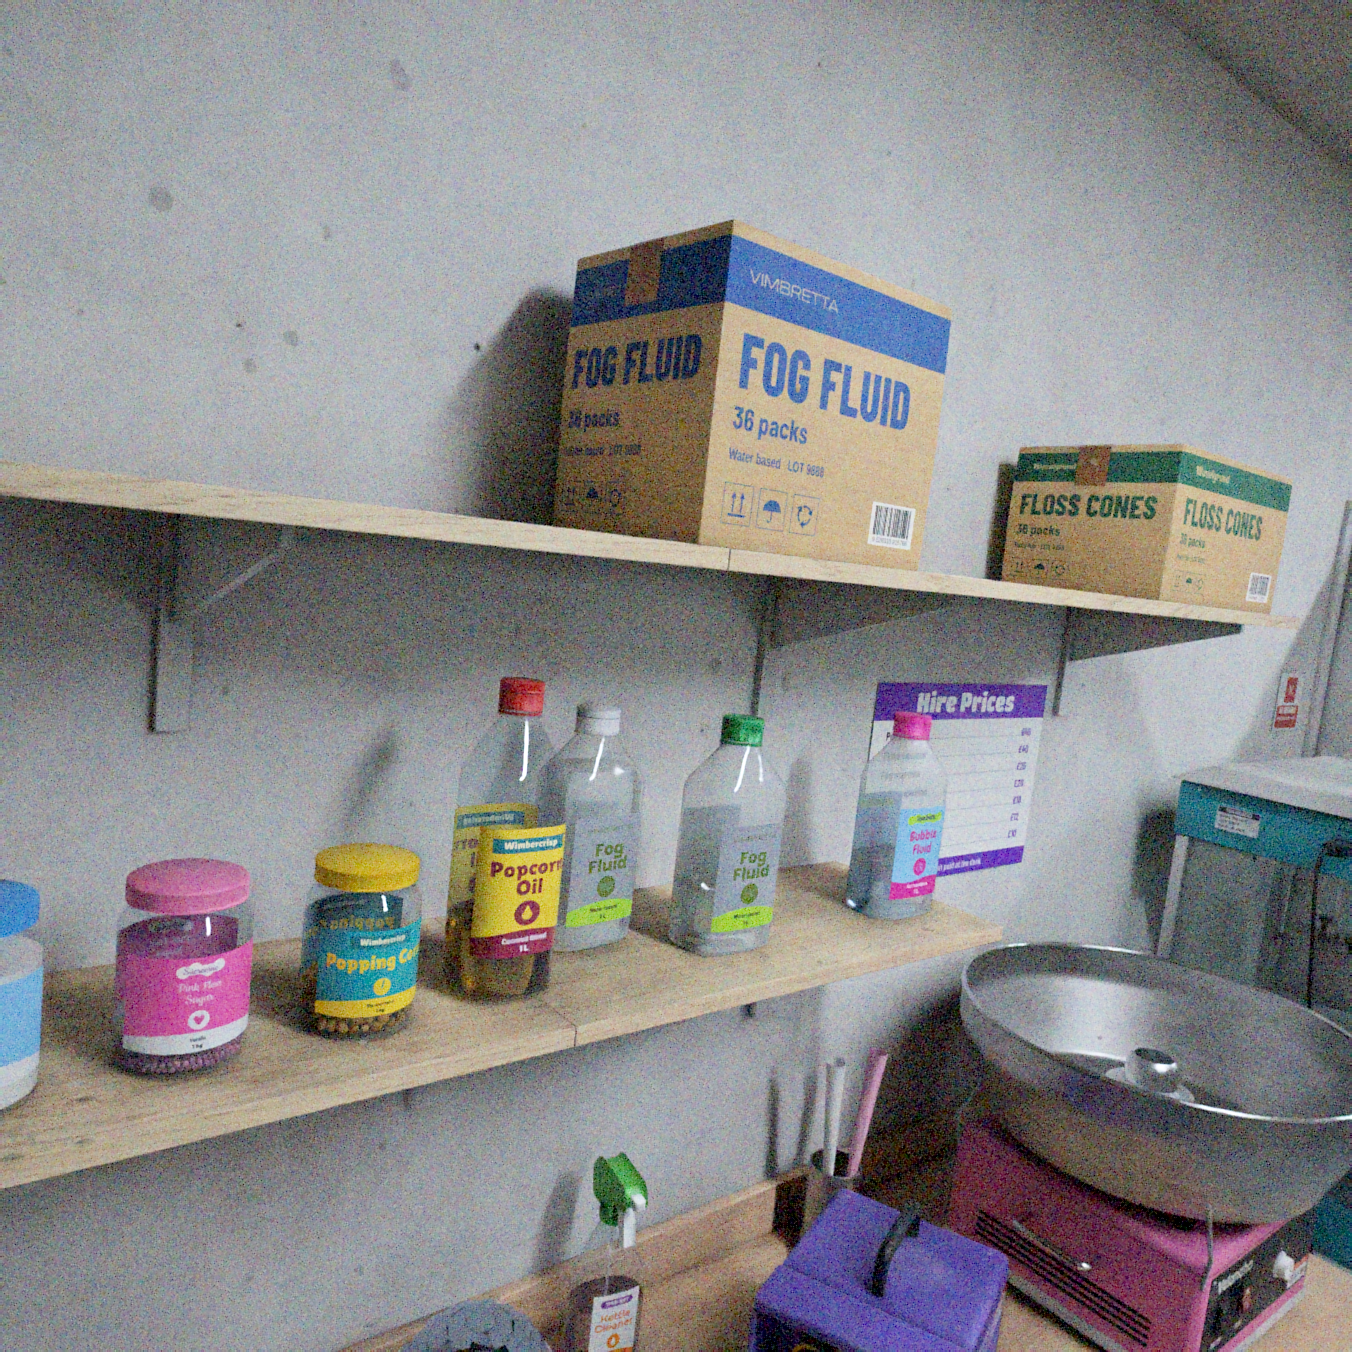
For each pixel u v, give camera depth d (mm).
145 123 799
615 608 1141
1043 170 1488
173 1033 699
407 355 954
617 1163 1161
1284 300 2007
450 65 937
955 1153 1691
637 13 1046
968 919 1238
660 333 891
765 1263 1373
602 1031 868
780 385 883
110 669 841
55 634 814
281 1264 1014
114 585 834
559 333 1047
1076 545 1419
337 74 879
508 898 861
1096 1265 1249
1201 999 1581
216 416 862
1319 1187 1186
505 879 858
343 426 928
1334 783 1732
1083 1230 1281
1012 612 1607
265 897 949
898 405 986
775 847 1058
